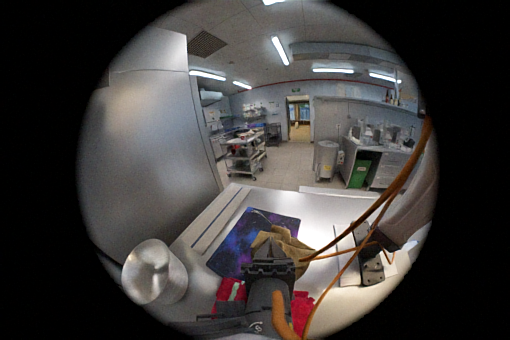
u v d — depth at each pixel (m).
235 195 0.474
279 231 0.276
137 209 0.215
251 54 1.450
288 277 0.102
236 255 0.241
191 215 0.431
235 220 0.360
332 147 1.501
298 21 0.549
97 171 0.100
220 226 0.328
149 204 0.259
